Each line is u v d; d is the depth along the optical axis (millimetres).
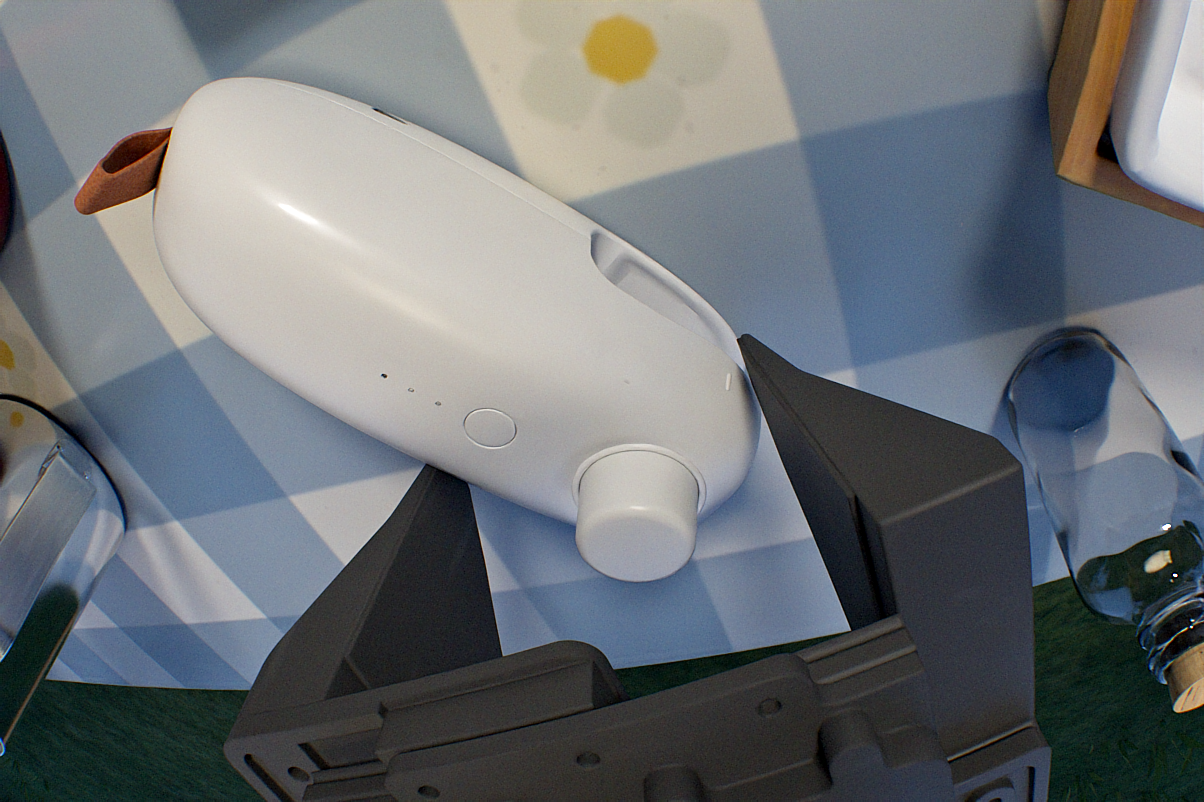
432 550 140
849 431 106
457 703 86
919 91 141
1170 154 98
